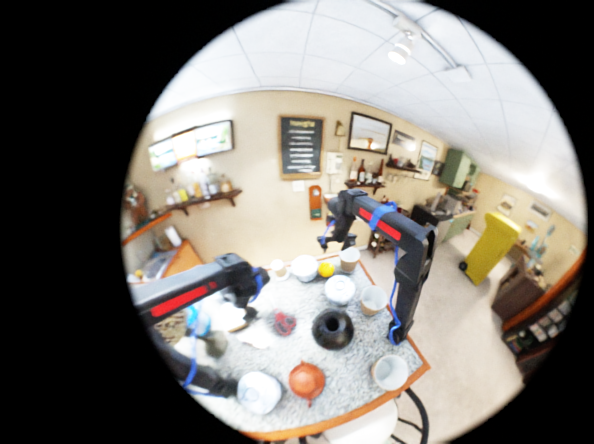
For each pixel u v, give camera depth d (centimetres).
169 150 31.9
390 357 26.2
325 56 33.9
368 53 30.9
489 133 67.2
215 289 14.7
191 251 85.2
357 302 49.5
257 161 91.1
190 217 75.3
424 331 113.3
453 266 212.4
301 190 126.9
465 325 111.5
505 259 241.6
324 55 33.0
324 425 10.3
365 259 211.0
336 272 61.9
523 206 193.8
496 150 91.8
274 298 44.1
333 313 31.9
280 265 48.1
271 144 89.0
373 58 34.3
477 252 174.0
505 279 145.0
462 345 89.5
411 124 131.0
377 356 31.3
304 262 52.6
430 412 34.7
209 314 27.3
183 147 40.6
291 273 56.7
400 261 22.5
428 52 21.1
